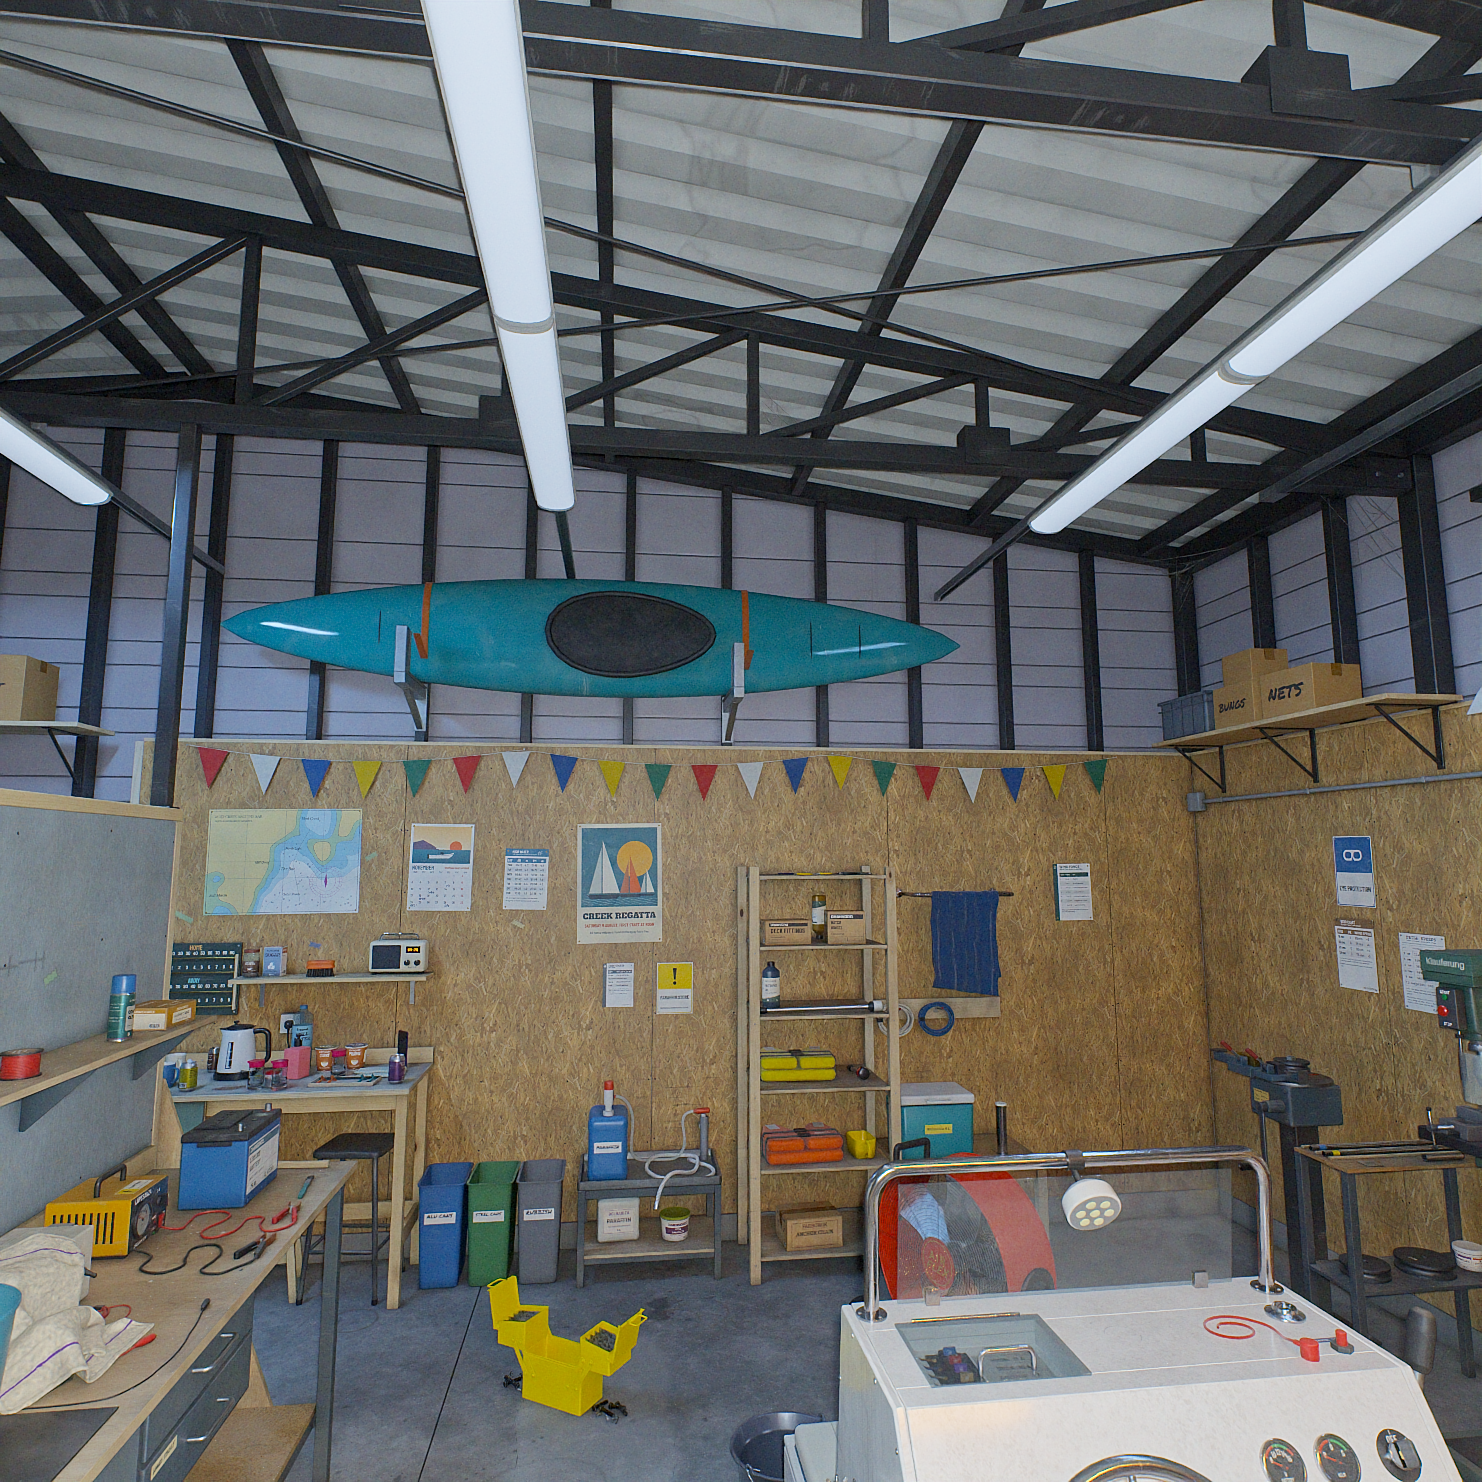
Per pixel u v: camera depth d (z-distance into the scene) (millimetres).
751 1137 4124
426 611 4456
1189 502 4893
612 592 4567
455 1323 3717
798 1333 3634
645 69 1743
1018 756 5036
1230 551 4940
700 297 3618
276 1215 2428
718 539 5074
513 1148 4443
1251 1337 1439
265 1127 2678
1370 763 3929
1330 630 4295
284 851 4477
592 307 3448
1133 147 2642
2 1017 2163
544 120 2823
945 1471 1218
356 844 4526
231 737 4610
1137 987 4956
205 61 2756
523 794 4663
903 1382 1318
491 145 1762
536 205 1966
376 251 3306
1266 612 4663
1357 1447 1285
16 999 2212
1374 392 3675
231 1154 2535
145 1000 2819
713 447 3378
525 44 1689
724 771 4813
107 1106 2617
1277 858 4475
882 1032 4712
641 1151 4507
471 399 4720
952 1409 1263
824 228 3166
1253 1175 4607
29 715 4197
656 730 4894
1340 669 3904
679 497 5076
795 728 4994
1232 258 2951
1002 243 3089
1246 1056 3886
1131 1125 4855
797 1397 3202
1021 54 2460
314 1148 4329
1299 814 4334
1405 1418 1314
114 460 4626
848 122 2681
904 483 4989
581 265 3556
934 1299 1544
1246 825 4699
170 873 2964
